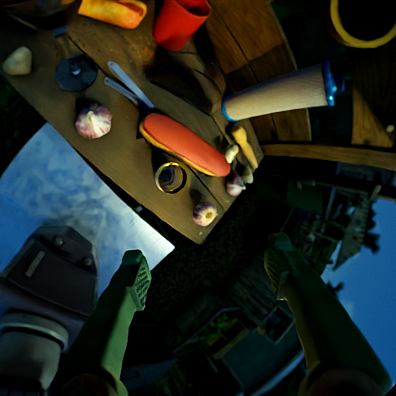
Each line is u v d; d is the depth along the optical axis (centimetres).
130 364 35.3
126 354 38.7
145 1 11.0
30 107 43.9
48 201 22.4
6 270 8.3
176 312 171.0
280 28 10.5
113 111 17.8
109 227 32.5
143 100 17.7
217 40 18.9
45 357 5.6
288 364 132.3
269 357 171.2
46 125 18.0
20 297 7.9
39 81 9.5
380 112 7.8
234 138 30.4
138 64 16.7
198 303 163.6
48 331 8.4
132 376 32.4
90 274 25.3
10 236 17.1
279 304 249.9
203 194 32.5
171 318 167.3
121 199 32.7
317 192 41.1
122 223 34.3
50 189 22.2
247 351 208.6
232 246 199.7
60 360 18.2
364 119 11.4
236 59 21.0
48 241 20.7
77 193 26.1
